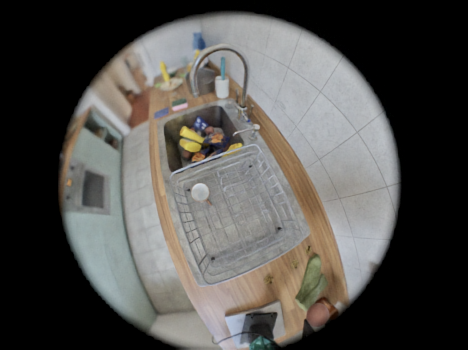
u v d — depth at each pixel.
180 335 0.494
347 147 0.193
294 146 0.388
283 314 0.255
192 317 0.749
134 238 1.107
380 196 0.133
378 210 0.140
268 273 0.316
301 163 0.381
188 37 0.534
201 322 0.665
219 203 0.395
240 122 0.502
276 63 0.256
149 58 0.570
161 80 0.698
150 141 0.472
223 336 0.222
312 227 0.365
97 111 0.930
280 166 0.440
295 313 0.251
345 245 0.252
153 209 1.238
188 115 0.545
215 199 0.399
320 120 0.238
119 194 1.230
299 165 0.381
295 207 0.387
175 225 0.358
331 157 0.251
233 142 0.600
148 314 0.654
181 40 0.539
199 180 0.419
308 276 0.294
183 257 0.329
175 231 0.356
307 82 0.210
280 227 0.357
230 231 0.366
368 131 0.128
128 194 1.281
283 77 0.270
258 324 0.227
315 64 0.157
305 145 0.333
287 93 0.296
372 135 0.122
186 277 0.306
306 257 0.329
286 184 0.414
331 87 0.160
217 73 0.695
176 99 0.578
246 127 0.497
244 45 0.313
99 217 0.752
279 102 0.353
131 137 1.599
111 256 0.704
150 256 1.056
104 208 0.858
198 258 0.334
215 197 0.401
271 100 0.386
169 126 0.545
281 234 0.363
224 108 0.539
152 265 1.022
